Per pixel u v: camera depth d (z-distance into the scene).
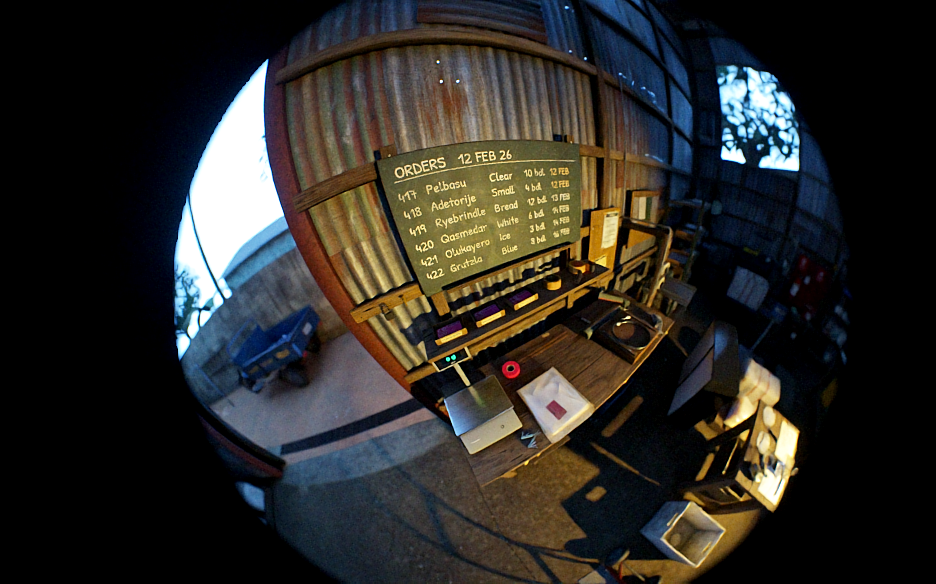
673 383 1.458
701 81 0.920
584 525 0.678
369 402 1.712
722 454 0.564
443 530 0.696
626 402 1.460
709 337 1.127
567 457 1.173
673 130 1.245
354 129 0.402
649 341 0.993
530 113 0.702
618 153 1.015
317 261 0.508
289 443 0.962
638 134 1.102
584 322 1.356
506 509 0.869
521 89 0.601
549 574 0.371
